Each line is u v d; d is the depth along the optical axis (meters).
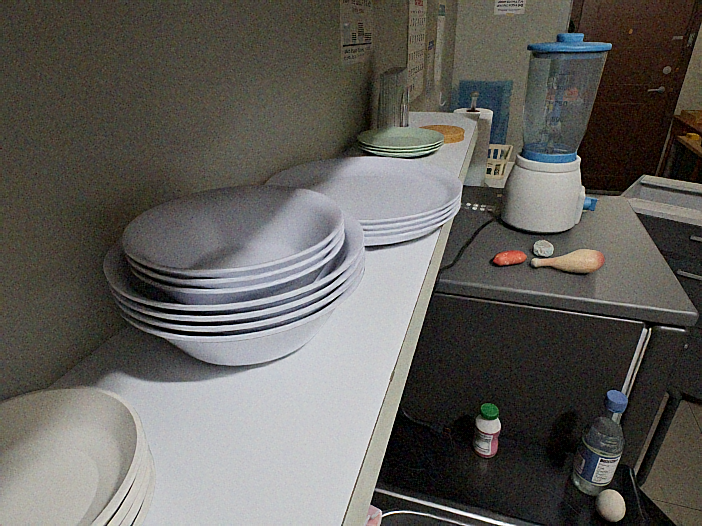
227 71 0.476
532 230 0.938
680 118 3.850
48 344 0.314
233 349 0.291
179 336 0.270
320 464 0.256
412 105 1.496
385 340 0.354
